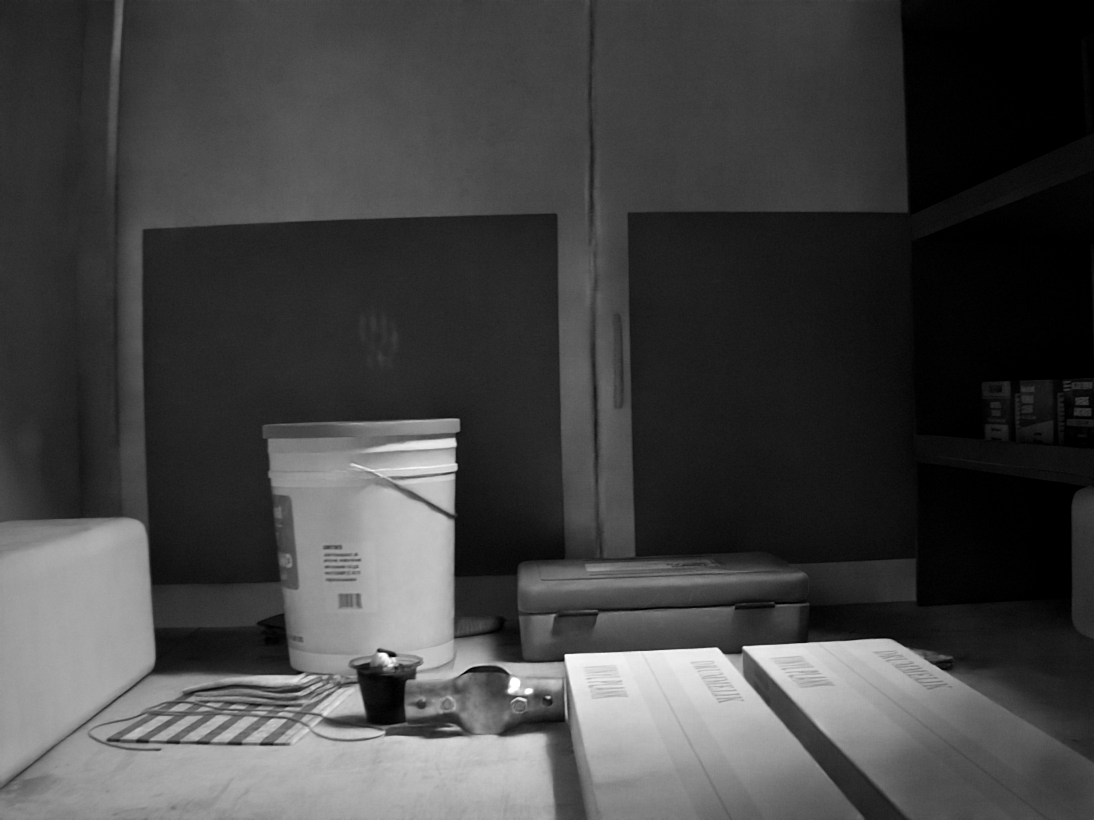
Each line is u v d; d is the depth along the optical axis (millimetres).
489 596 2542
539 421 2540
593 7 2532
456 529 2522
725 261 2587
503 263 2515
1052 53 2598
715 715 1388
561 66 2520
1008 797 1068
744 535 2616
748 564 2280
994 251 2594
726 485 2606
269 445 2041
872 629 2362
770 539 2625
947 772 1150
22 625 1390
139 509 2417
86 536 1692
